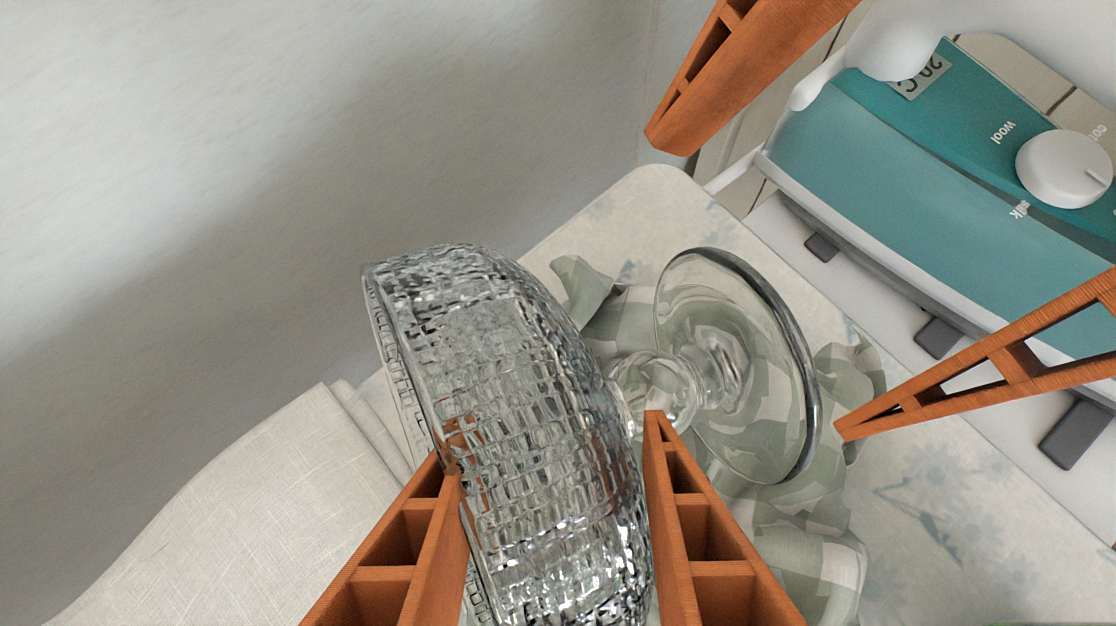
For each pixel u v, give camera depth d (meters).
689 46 0.743
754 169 0.886
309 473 0.301
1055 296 0.292
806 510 0.265
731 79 0.129
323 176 0.482
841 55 0.321
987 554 0.284
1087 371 0.084
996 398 0.091
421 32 0.445
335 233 0.541
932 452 0.301
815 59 0.674
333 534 0.292
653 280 0.337
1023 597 0.278
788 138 0.335
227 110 0.384
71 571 0.643
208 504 0.300
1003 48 0.515
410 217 0.602
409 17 0.429
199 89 0.362
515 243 0.806
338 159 0.480
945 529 0.288
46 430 0.475
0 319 0.381
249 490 0.300
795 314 0.328
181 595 0.283
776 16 0.118
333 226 0.533
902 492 0.295
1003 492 0.294
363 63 0.430
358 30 0.408
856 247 0.351
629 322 0.290
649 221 0.350
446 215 0.643
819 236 0.362
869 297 0.352
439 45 0.466
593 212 0.352
